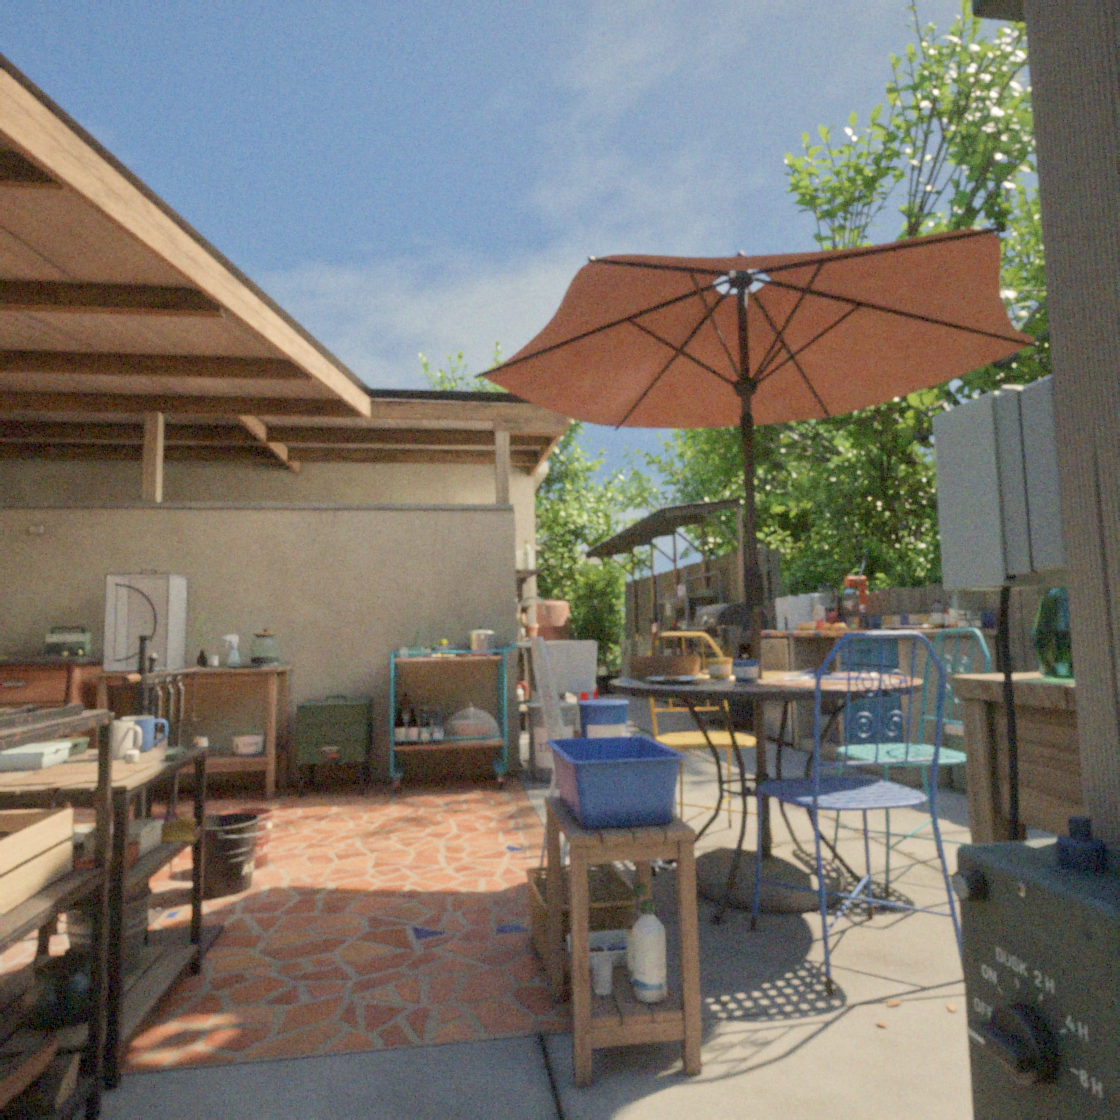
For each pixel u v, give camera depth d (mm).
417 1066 1677
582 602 16288
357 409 4995
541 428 5360
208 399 5083
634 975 1698
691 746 3202
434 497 7515
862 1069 1635
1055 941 367
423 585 5129
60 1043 1642
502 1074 1641
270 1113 1521
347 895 2795
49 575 4804
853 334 3138
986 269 2241
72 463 7067
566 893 2422
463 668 5116
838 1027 1809
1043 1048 365
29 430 5712
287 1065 1690
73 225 2837
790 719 6007
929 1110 1493
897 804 2095
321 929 2475
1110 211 423
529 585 7494
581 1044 1597
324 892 2832
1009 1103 398
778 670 6200
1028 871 390
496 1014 1900
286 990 2052
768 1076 1616
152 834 1941
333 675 4992
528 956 2236
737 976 2084
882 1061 1664
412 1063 1689
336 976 2128
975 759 723
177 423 5831
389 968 2173
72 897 1420
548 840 1995
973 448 537
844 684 2551
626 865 3086
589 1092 1572
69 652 4497
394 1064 1686
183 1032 1843
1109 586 425
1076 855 388
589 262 2175
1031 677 704
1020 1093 390
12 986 1918
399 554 5126
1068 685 615
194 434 5878
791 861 2758
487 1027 1838
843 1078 1604
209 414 5092
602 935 1971
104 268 3163
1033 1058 363
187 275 3074
